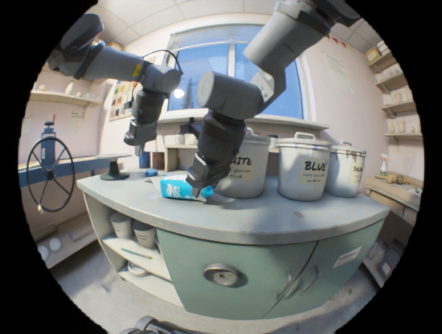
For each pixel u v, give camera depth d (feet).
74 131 2.292
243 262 0.807
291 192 1.262
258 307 0.875
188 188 1.145
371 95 1.679
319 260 0.702
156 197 1.184
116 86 3.024
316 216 0.839
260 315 0.906
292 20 0.210
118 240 1.608
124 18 1.285
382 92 1.357
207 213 0.980
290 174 1.265
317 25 0.170
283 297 0.802
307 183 1.140
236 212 1.016
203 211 1.009
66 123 1.850
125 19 1.362
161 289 1.527
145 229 1.679
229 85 0.574
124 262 1.821
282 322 0.818
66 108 1.676
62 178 1.854
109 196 0.984
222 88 0.562
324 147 1.035
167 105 3.084
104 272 1.432
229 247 0.808
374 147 1.926
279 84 0.545
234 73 2.717
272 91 0.615
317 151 1.062
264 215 0.955
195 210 1.015
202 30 2.428
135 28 2.089
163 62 2.811
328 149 1.040
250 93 0.647
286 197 1.335
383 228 1.344
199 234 0.802
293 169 1.229
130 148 3.140
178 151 2.890
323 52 1.915
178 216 0.889
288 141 1.235
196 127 1.000
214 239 0.789
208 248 0.836
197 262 0.875
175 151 2.735
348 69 1.795
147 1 0.974
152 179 1.782
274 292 0.806
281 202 1.203
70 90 1.398
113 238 1.599
